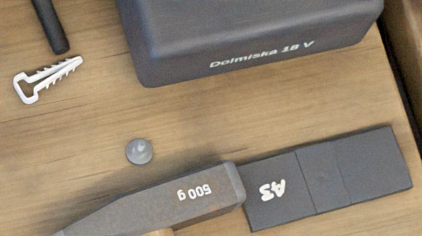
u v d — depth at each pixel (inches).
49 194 28.70
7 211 28.54
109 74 29.52
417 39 30.19
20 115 29.15
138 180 28.89
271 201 28.66
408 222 28.94
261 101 29.53
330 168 28.93
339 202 28.73
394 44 31.51
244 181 28.75
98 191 28.77
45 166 28.86
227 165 27.97
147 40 27.37
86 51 29.64
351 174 28.92
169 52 27.29
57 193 28.71
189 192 27.75
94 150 29.02
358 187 28.84
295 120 29.45
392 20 31.30
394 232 28.86
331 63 29.87
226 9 27.51
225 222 28.73
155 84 28.82
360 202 28.87
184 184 27.80
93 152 29.01
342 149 29.06
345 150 29.06
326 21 27.71
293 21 27.56
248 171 28.81
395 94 29.75
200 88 29.54
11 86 29.32
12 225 28.47
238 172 28.80
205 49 27.48
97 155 28.99
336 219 28.88
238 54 28.22
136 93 29.43
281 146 29.27
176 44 27.28
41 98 29.28
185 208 27.66
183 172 28.99
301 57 29.87
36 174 28.80
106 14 29.91
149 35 27.34
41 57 29.55
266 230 28.73
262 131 29.34
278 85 29.66
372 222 28.90
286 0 27.64
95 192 28.76
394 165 29.02
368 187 28.86
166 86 29.51
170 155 29.08
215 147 29.18
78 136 29.09
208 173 27.89
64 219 28.56
